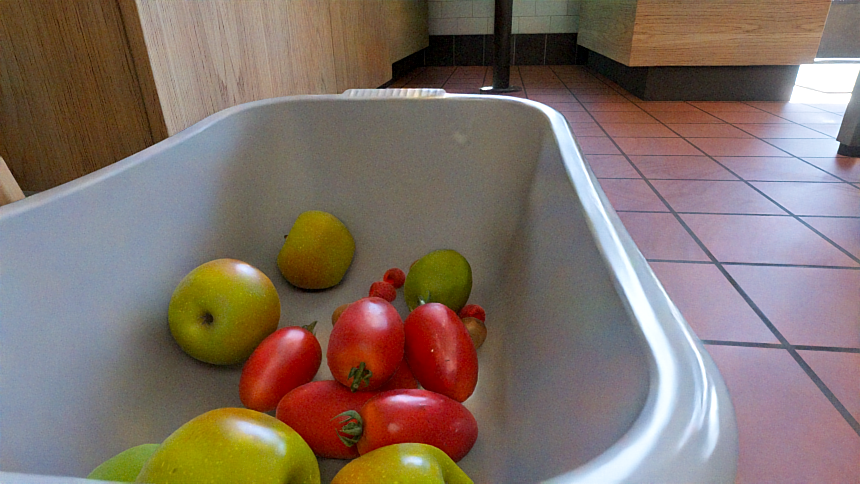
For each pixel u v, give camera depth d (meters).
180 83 0.512
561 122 0.421
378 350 0.286
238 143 0.492
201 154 0.441
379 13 1.338
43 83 0.488
